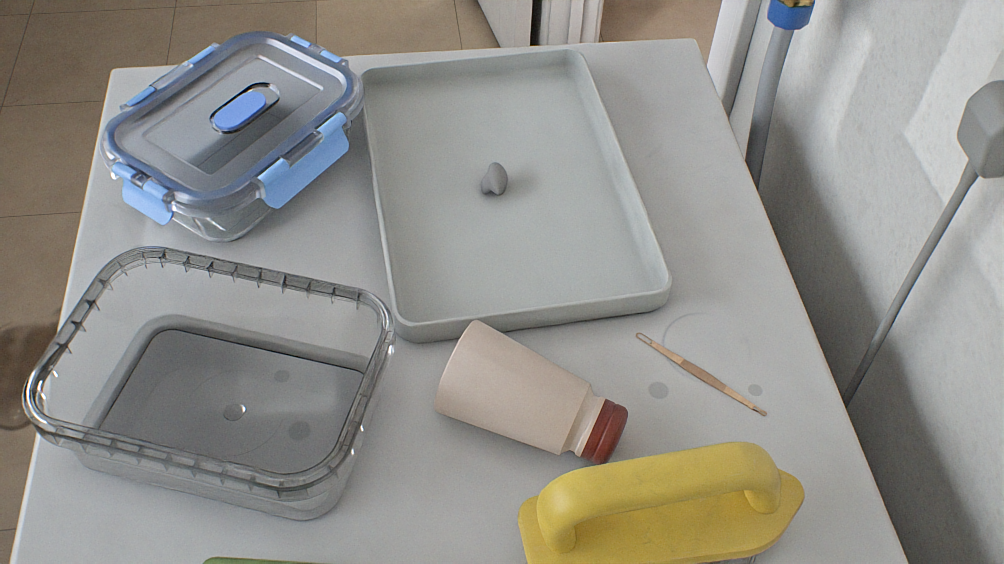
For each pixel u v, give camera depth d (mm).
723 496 542
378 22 2279
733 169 762
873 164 721
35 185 1913
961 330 623
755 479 502
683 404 623
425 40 2240
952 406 641
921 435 683
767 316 670
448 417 612
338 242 703
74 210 1873
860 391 770
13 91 2089
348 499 574
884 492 743
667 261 700
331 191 736
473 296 671
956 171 615
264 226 711
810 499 582
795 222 871
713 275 692
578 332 657
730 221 727
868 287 744
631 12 2331
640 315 668
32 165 1948
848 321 782
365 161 757
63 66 2147
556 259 694
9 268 1777
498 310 664
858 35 729
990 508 607
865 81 724
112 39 2212
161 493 574
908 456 703
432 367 636
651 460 503
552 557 517
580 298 672
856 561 558
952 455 645
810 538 566
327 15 2291
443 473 587
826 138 796
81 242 697
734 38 944
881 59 698
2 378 1626
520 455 596
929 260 655
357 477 584
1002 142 521
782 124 884
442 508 572
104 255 689
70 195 1898
